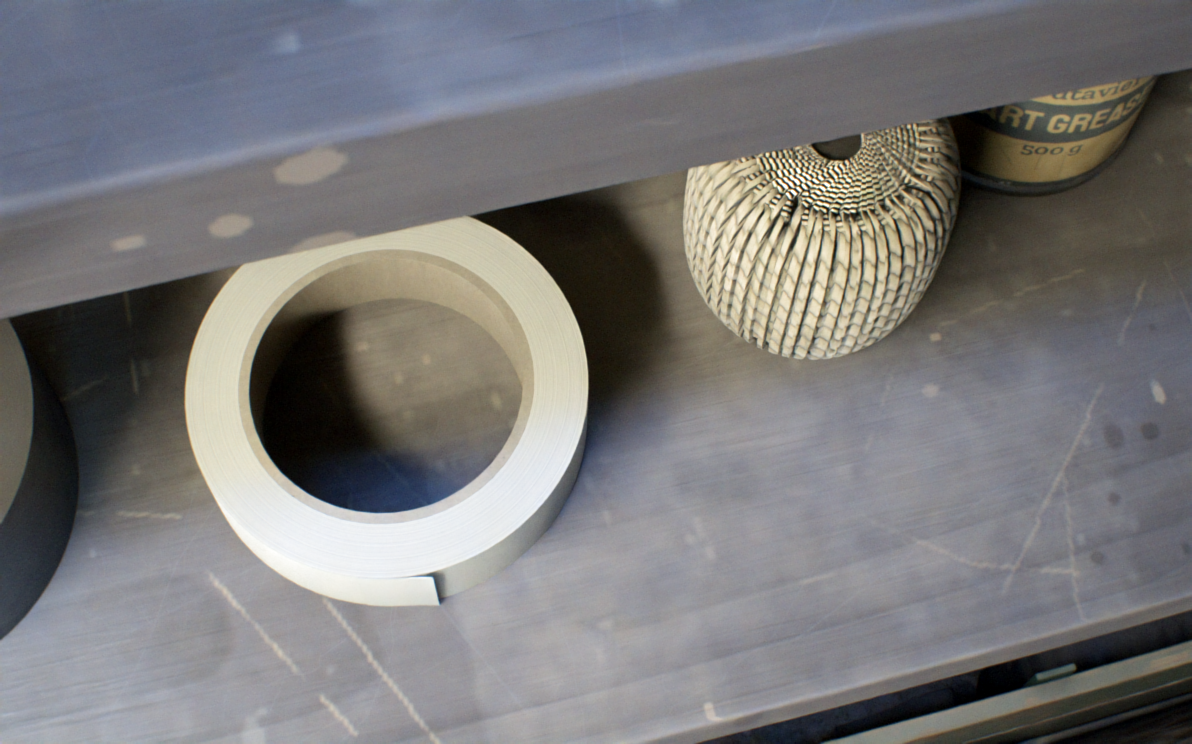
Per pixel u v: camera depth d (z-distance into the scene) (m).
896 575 0.482
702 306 0.516
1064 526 0.489
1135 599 0.480
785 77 0.176
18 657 0.467
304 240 0.181
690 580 0.481
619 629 0.474
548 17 0.172
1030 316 0.516
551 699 0.466
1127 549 0.486
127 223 0.169
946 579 0.482
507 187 0.182
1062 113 0.490
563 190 0.186
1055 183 0.527
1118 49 0.187
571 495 0.490
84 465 0.491
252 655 0.469
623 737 0.462
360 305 0.514
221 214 0.172
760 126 0.184
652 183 0.533
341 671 0.468
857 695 0.479
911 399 0.504
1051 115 0.491
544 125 0.173
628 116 0.175
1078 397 0.506
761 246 0.455
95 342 0.507
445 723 0.463
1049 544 0.486
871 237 0.447
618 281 0.519
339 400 0.501
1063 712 1.479
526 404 0.474
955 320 0.515
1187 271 0.524
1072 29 0.181
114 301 0.513
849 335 0.482
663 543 0.485
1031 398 0.505
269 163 0.166
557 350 0.481
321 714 0.463
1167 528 0.489
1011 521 0.489
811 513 0.489
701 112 0.178
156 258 0.177
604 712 0.465
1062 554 0.485
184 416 0.498
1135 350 0.512
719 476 0.493
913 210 0.451
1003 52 0.182
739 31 0.171
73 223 0.167
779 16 0.172
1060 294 0.520
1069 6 0.177
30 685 0.464
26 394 0.448
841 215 0.448
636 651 0.472
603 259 0.522
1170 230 0.530
